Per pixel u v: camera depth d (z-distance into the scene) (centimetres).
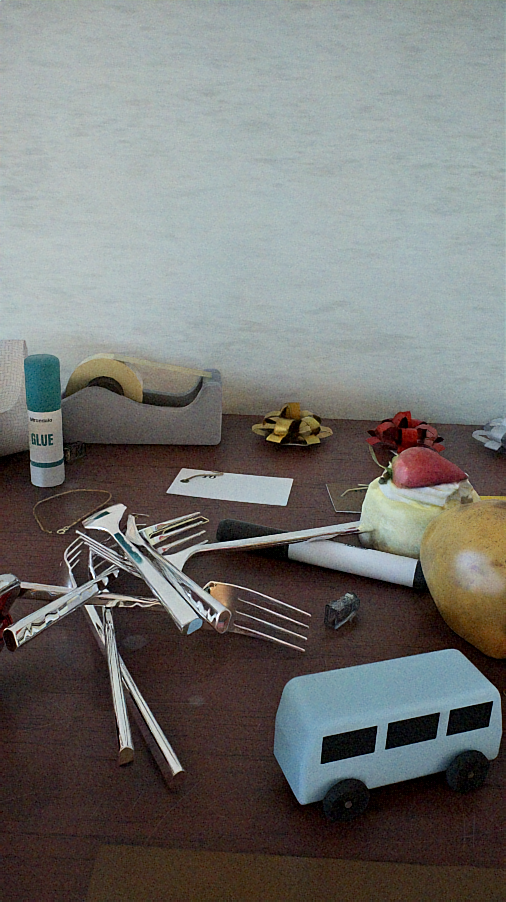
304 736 28.7
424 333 75.6
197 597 33.6
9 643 31.7
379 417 78.7
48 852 27.9
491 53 66.9
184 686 36.9
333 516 55.3
